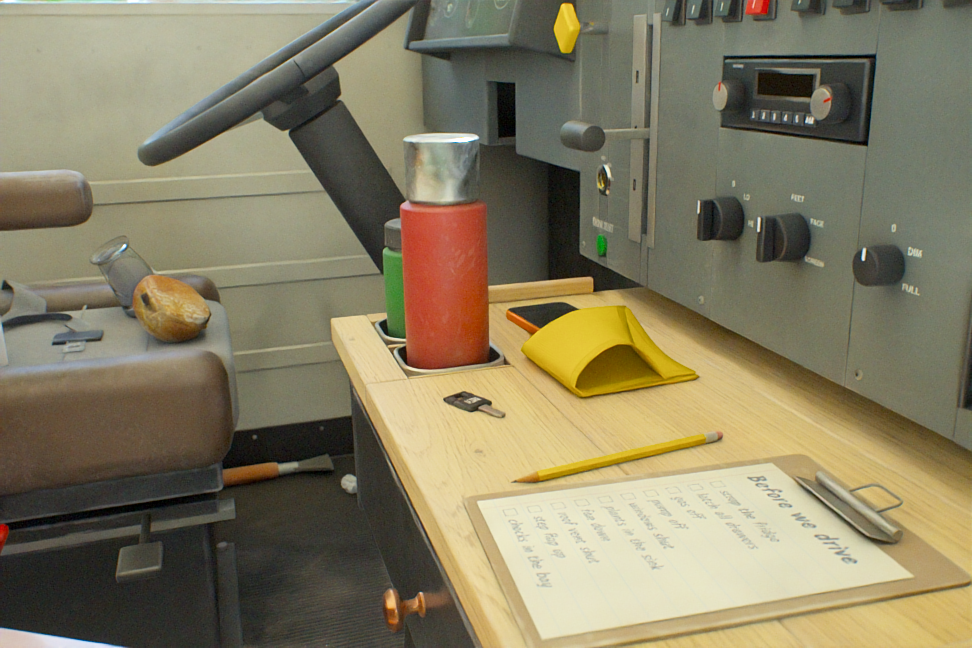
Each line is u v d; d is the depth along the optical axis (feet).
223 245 5.865
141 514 3.885
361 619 4.619
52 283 5.597
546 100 3.864
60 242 5.562
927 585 1.589
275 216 5.917
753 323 2.531
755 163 2.444
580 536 1.765
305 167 5.894
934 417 1.915
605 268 5.621
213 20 5.499
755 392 2.526
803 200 2.262
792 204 2.307
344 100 5.859
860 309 2.102
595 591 1.584
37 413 3.394
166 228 5.730
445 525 1.840
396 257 3.001
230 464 6.254
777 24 2.291
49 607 3.935
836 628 1.492
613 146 3.279
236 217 5.844
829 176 2.159
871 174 2.022
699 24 2.641
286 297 6.079
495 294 3.456
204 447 3.628
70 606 3.963
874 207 2.023
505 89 6.165
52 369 3.457
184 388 3.541
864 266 1.968
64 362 3.500
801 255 2.268
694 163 2.748
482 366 2.759
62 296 4.627
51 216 3.094
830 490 1.916
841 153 2.110
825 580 1.605
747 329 2.563
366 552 5.242
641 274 3.168
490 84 4.659
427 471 2.081
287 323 6.127
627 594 1.574
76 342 3.983
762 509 1.857
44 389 3.398
